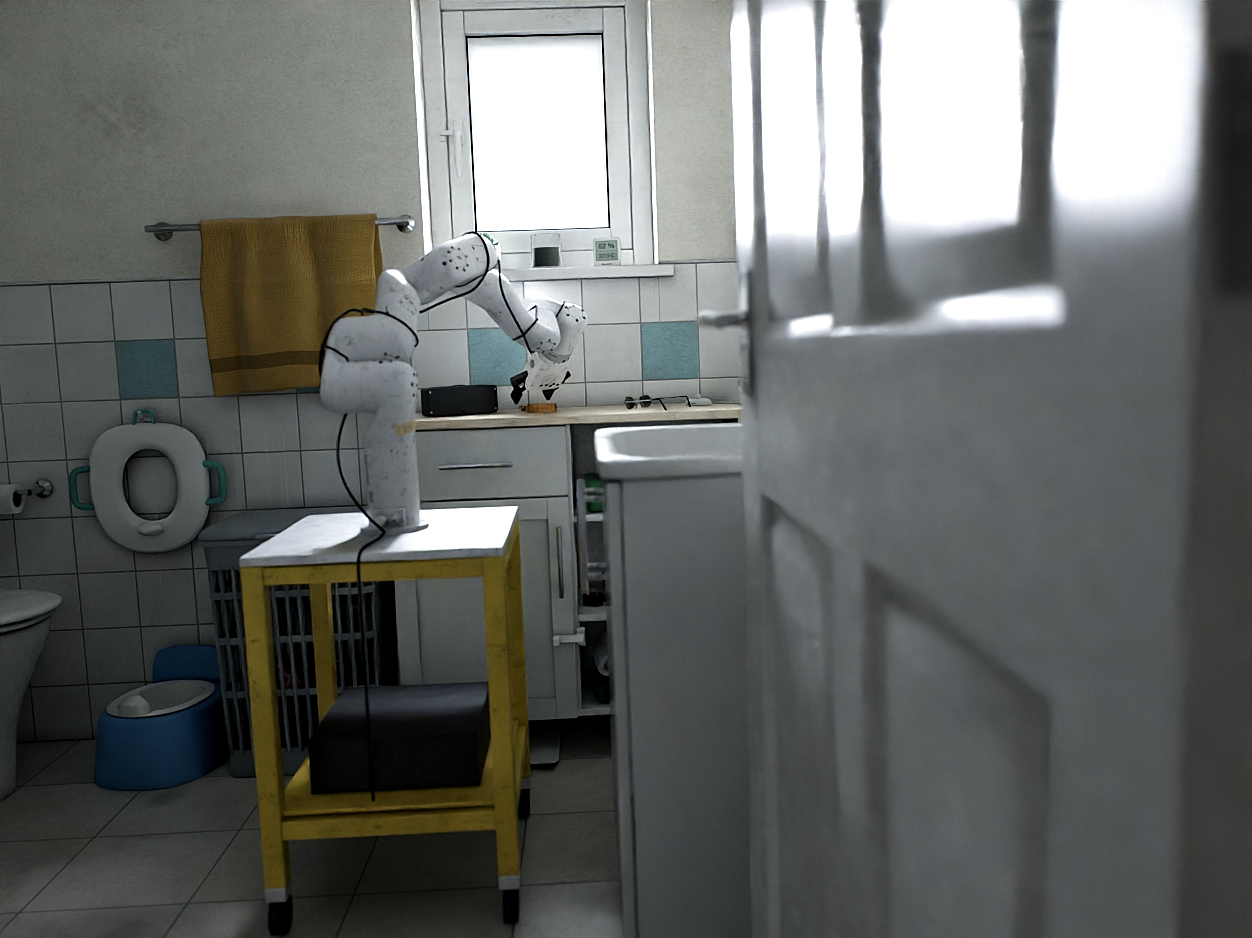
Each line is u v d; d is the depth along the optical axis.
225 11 2.676
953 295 0.669
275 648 2.858
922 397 0.699
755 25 1.190
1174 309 0.416
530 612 2.549
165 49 2.680
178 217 2.727
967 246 0.629
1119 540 0.463
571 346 2.497
